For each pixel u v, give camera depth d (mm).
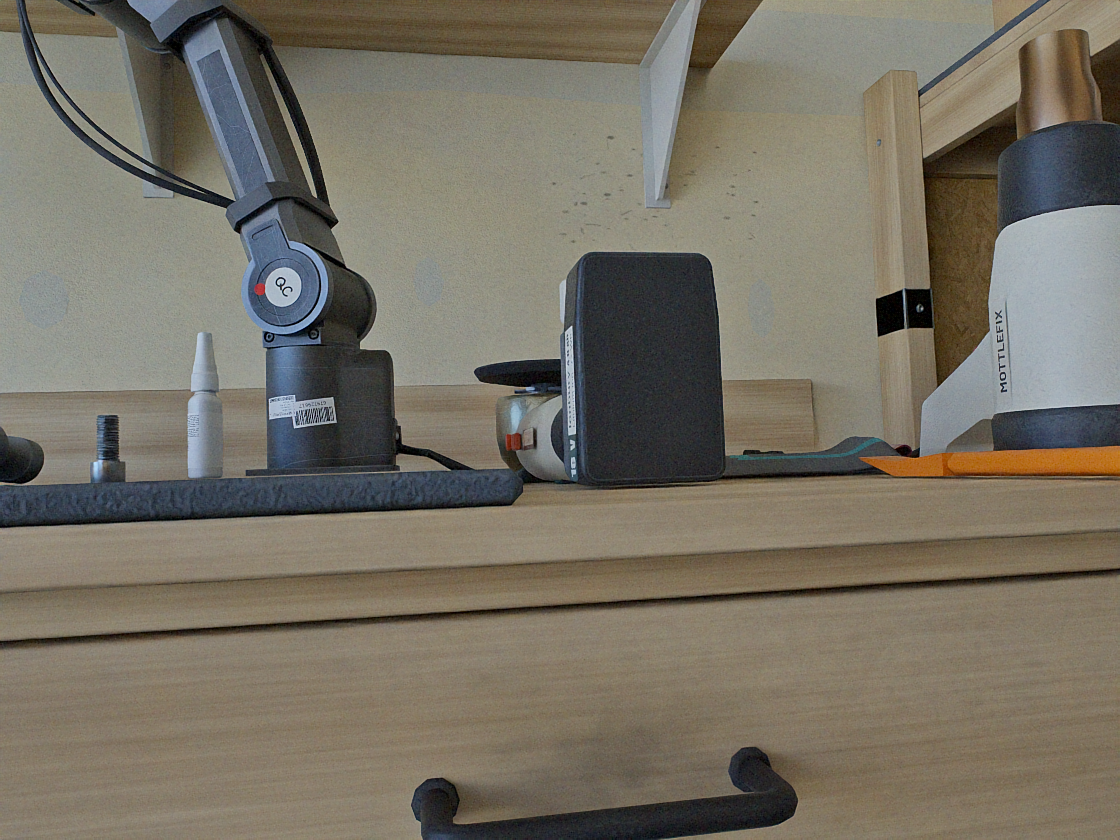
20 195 891
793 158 1051
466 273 969
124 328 900
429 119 974
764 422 999
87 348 892
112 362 896
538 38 951
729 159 1036
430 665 278
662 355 418
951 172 1066
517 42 958
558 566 288
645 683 290
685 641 294
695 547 266
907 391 989
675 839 288
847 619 305
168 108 920
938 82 986
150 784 261
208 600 268
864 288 1056
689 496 291
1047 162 451
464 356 962
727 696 295
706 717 293
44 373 883
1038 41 469
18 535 232
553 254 989
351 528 248
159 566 238
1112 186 440
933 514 281
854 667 304
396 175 963
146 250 910
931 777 306
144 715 262
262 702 268
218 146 583
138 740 261
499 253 977
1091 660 321
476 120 984
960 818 307
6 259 885
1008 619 316
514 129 991
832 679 302
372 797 272
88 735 259
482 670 281
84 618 261
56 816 256
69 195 900
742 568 299
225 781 265
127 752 260
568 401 433
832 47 1071
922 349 991
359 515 250
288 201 563
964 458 382
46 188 896
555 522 259
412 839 273
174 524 241
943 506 282
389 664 276
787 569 302
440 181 971
